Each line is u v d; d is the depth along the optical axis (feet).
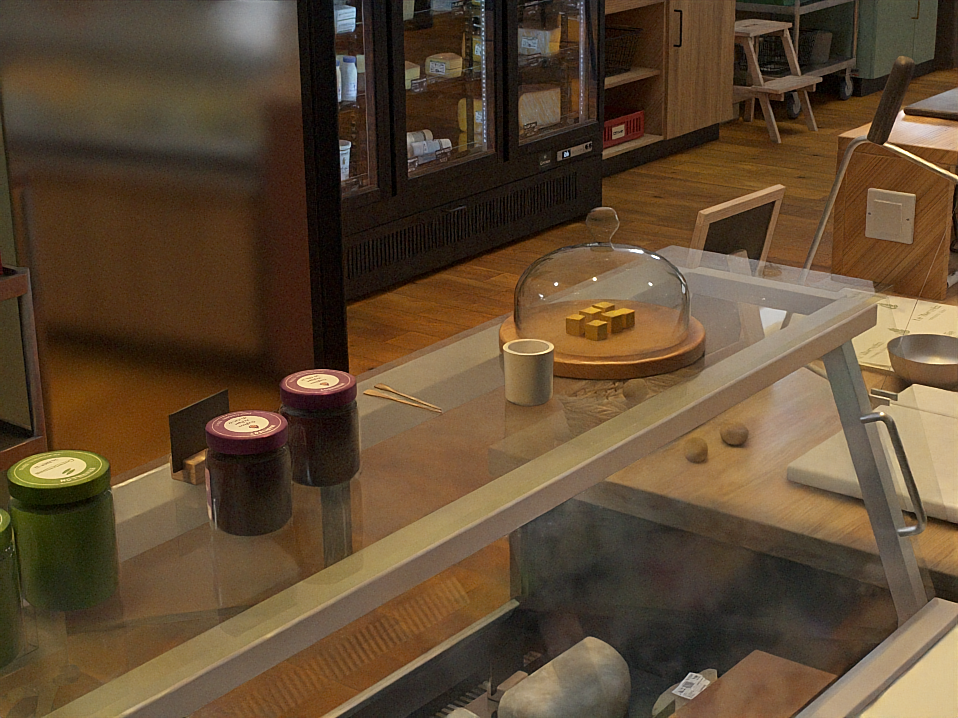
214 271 11.835
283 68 11.516
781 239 22.052
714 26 26.376
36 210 11.438
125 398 11.970
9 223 11.031
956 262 10.303
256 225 11.802
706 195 24.181
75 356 11.800
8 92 11.166
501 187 21.465
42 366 11.770
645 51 25.718
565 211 22.633
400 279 20.285
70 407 11.902
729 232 8.301
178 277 11.792
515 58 21.130
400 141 19.761
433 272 20.944
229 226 11.762
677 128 26.103
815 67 29.429
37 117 11.255
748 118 28.629
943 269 9.566
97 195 11.498
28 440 10.439
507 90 21.143
